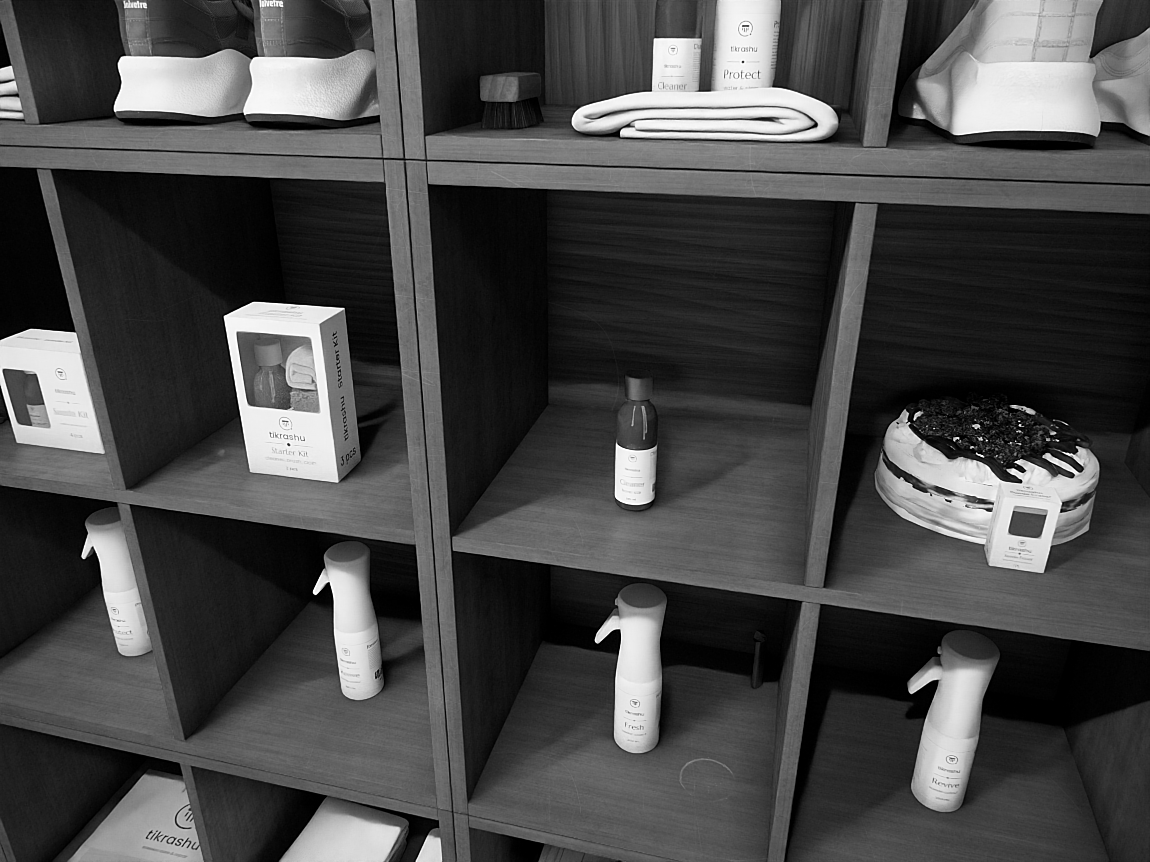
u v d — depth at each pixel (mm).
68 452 995
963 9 842
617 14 921
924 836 925
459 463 829
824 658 1173
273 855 1282
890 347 987
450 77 714
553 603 1251
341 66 731
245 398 911
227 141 721
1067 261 907
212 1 823
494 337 890
